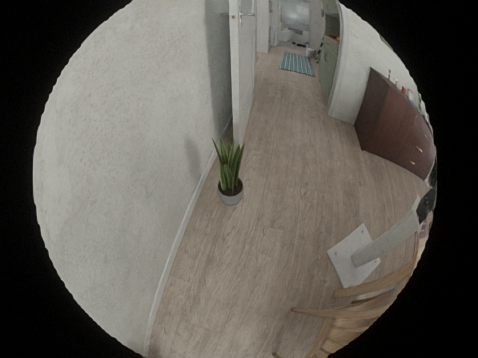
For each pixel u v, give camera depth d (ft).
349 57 3.469
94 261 1.100
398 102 2.596
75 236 0.885
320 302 2.378
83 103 0.812
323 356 0.591
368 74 3.558
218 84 3.535
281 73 7.700
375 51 2.552
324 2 2.764
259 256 3.081
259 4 6.747
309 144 4.705
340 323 1.042
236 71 2.710
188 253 3.120
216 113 3.895
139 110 1.568
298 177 4.076
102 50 0.703
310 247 3.111
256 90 6.455
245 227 3.429
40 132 0.336
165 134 2.196
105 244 1.318
